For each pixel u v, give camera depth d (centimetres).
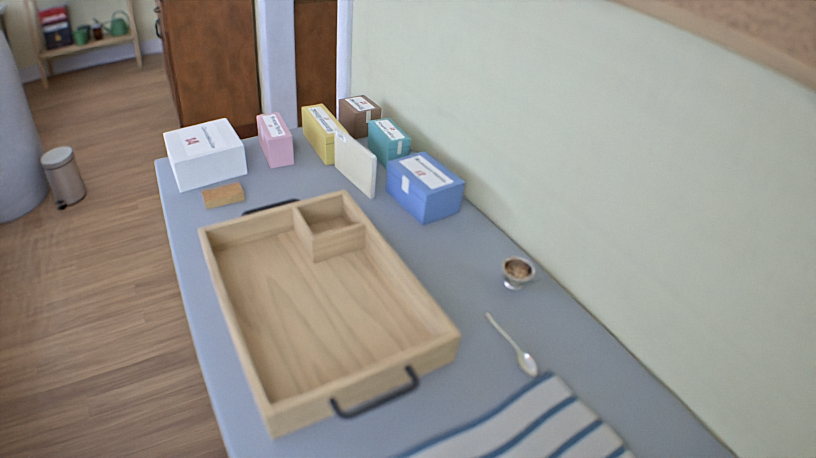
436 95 100.3
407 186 90.8
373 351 65.1
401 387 61.8
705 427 58.3
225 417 55.3
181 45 208.4
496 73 81.4
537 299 77.0
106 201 204.9
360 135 116.4
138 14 357.7
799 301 43.2
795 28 35.9
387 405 59.4
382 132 104.5
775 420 47.6
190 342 147.9
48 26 300.3
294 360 62.6
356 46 128.5
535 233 84.0
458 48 88.9
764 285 47.2
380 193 98.2
